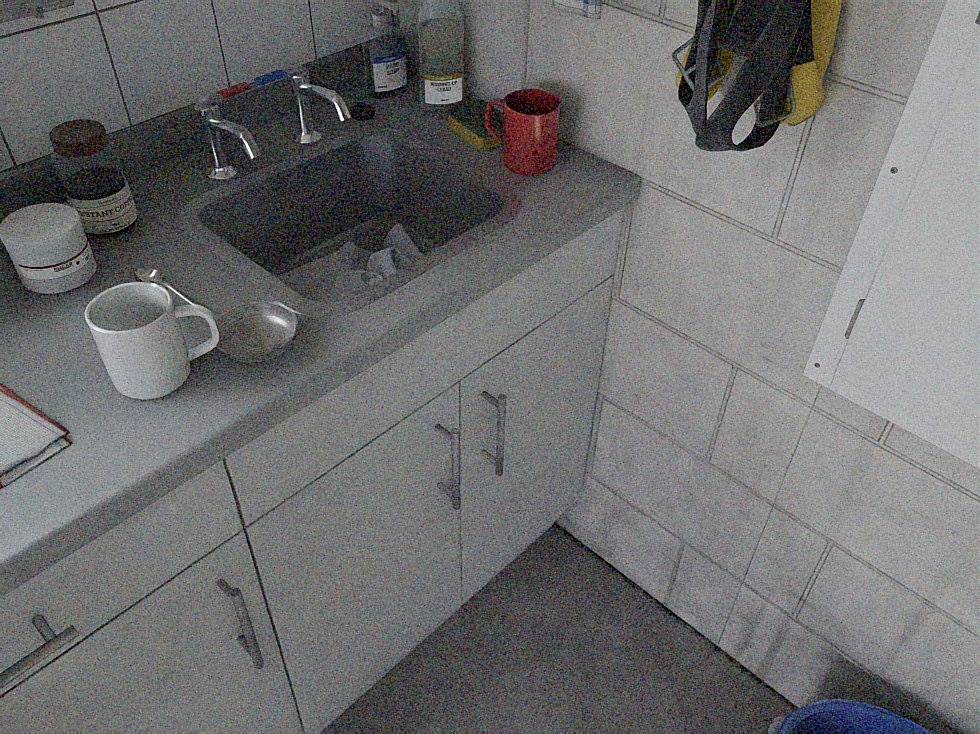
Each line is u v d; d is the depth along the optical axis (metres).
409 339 1.002
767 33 0.868
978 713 1.281
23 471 0.807
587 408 1.542
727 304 1.230
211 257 1.063
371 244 1.338
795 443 1.270
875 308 1.039
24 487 0.796
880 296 1.027
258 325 0.955
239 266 1.048
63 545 0.773
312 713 1.341
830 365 1.152
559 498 1.660
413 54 1.450
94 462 0.819
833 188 1.027
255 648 1.046
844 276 1.071
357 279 1.200
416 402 1.118
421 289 1.023
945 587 1.206
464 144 1.283
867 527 1.252
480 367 1.194
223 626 1.050
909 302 1.004
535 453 1.473
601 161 1.251
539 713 1.572
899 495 1.183
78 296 1.003
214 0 1.174
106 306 0.864
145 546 0.880
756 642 1.579
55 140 1.008
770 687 1.617
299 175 1.241
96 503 0.783
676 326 1.324
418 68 1.458
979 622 1.195
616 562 1.787
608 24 1.140
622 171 1.231
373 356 0.968
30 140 1.088
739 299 1.210
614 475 1.637
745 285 1.191
